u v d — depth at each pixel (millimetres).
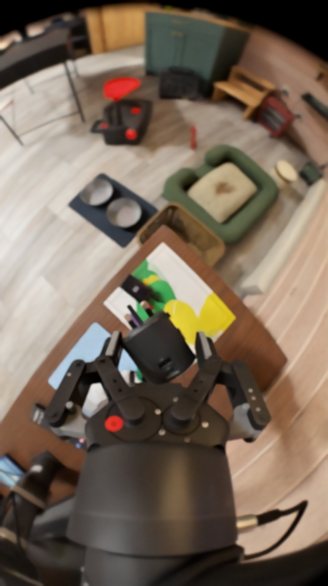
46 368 399
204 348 155
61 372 397
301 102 459
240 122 903
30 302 995
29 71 270
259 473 254
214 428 92
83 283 991
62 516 318
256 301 842
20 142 857
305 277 577
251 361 401
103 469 58
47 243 974
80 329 394
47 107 874
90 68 813
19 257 976
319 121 497
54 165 935
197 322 393
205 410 103
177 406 99
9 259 976
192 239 946
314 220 744
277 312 624
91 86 858
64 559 171
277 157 927
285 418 309
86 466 66
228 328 396
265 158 931
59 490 428
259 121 856
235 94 678
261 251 983
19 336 1007
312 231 708
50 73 795
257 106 740
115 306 390
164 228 381
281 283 728
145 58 599
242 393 112
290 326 506
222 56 361
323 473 144
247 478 266
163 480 50
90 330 391
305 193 948
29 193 947
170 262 384
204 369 132
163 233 382
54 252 978
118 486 50
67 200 957
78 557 172
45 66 282
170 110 901
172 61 566
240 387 116
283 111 589
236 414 104
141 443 65
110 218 933
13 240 968
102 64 807
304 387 319
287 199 955
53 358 398
